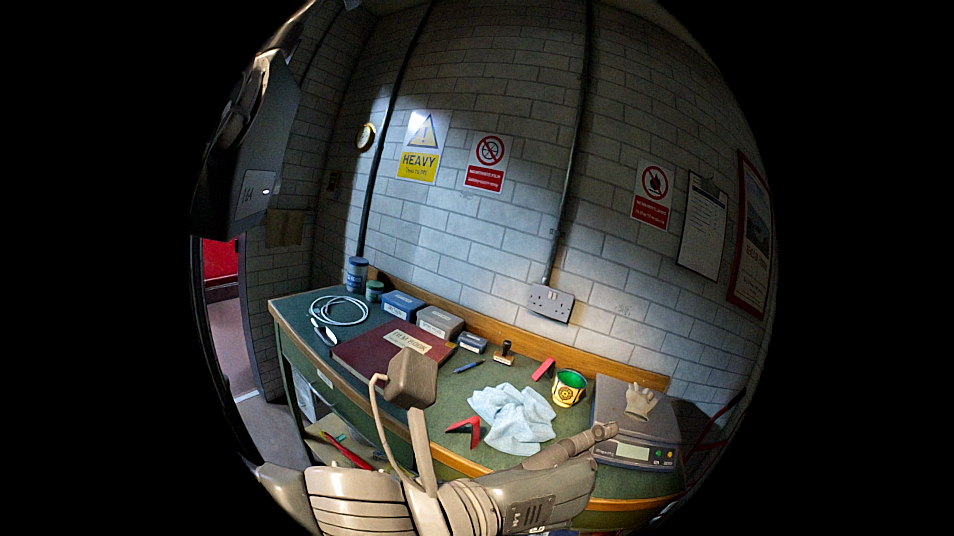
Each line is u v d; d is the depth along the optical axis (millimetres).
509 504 121
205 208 124
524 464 158
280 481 63
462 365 728
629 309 752
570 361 822
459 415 523
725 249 580
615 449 421
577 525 345
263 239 935
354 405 525
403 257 1043
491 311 927
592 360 794
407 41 961
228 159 127
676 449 365
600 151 741
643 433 430
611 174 737
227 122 86
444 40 891
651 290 719
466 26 847
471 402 568
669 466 331
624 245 745
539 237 845
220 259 1441
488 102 858
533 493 130
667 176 657
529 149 826
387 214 1057
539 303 829
